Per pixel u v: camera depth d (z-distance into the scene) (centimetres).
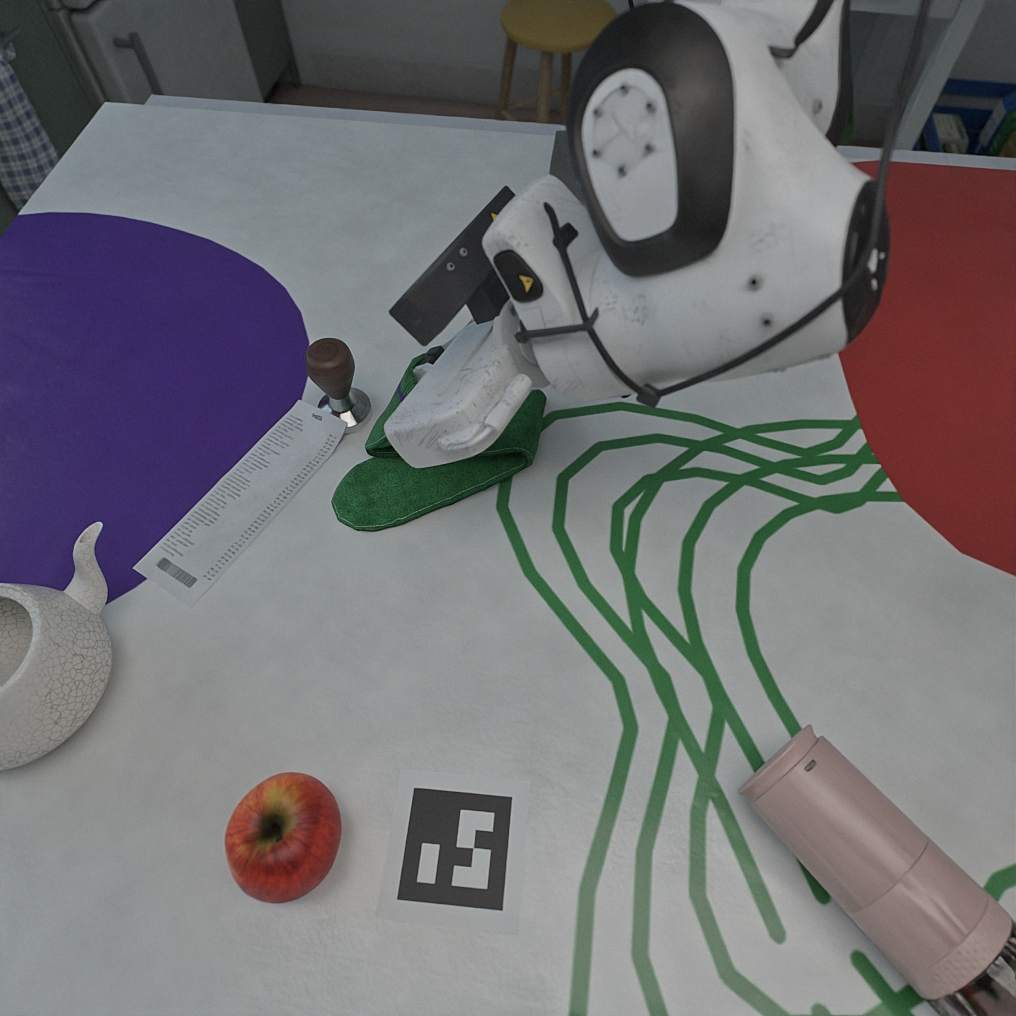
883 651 53.9
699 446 64.0
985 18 203.5
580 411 66.2
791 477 62.2
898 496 61.2
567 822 47.8
